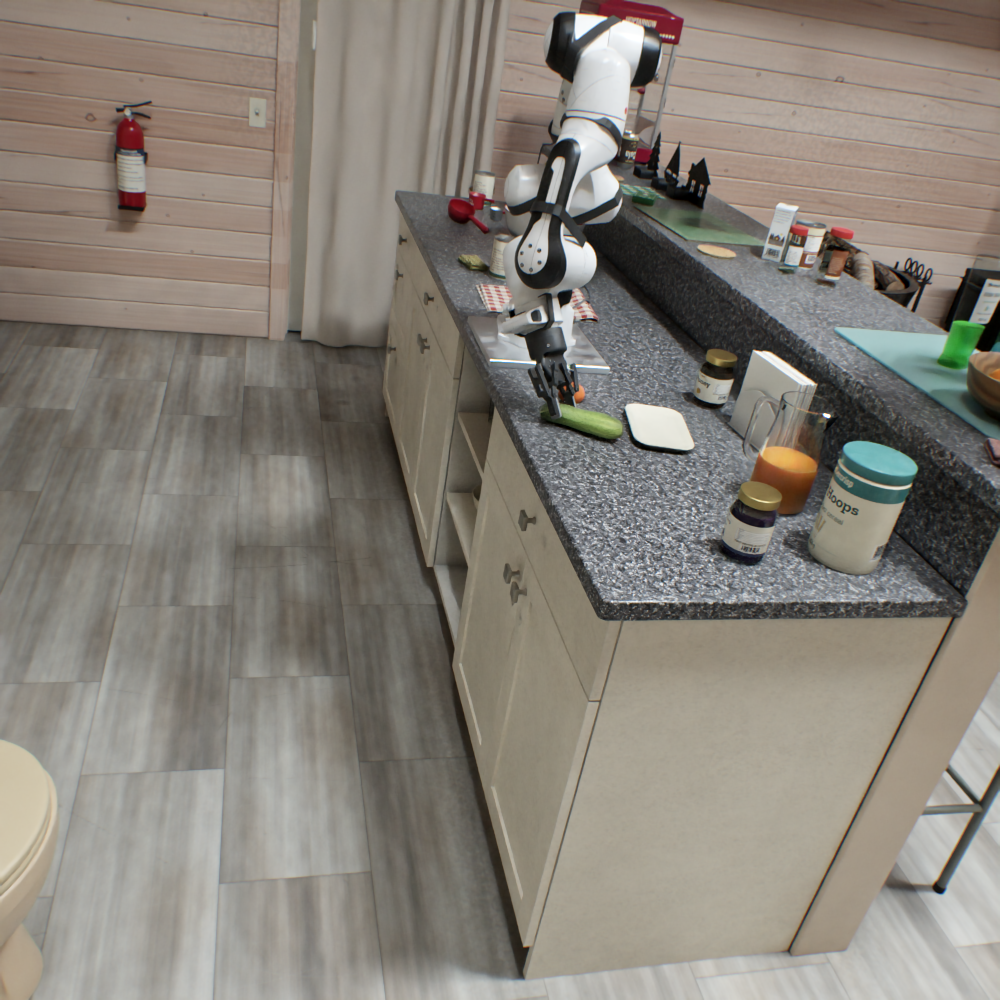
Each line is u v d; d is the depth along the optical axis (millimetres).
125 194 3804
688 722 1475
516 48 3935
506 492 1889
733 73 4176
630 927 1740
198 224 4037
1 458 3093
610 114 1614
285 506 3099
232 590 2662
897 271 4455
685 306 2428
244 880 1854
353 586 2766
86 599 2531
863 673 1501
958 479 1427
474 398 2463
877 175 4576
